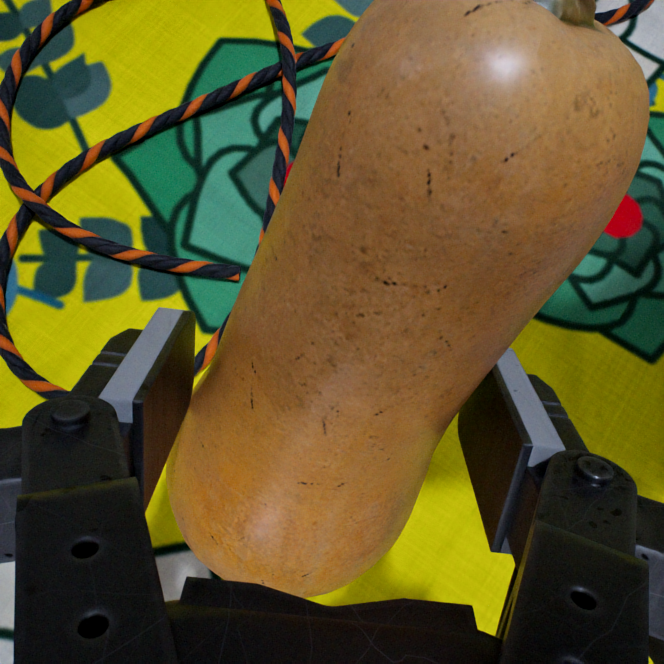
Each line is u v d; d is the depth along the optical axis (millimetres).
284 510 118
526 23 73
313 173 89
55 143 286
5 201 278
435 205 78
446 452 266
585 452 95
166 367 108
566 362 281
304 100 303
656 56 328
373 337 92
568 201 79
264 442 112
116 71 298
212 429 122
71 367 262
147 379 100
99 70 298
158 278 275
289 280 96
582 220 82
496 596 253
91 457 80
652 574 86
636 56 327
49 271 271
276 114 300
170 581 244
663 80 324
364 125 79
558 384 278
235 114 298
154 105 296
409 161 77
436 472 264
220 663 58
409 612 67
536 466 98
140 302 271
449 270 84
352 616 66
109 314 269
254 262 109
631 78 78
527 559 66
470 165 75
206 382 127
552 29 73
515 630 58
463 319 90
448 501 261
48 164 284
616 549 77
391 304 88
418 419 105
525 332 283
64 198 280
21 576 57
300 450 109
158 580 58
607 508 84
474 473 121
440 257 82
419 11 76
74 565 59
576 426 274
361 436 105
